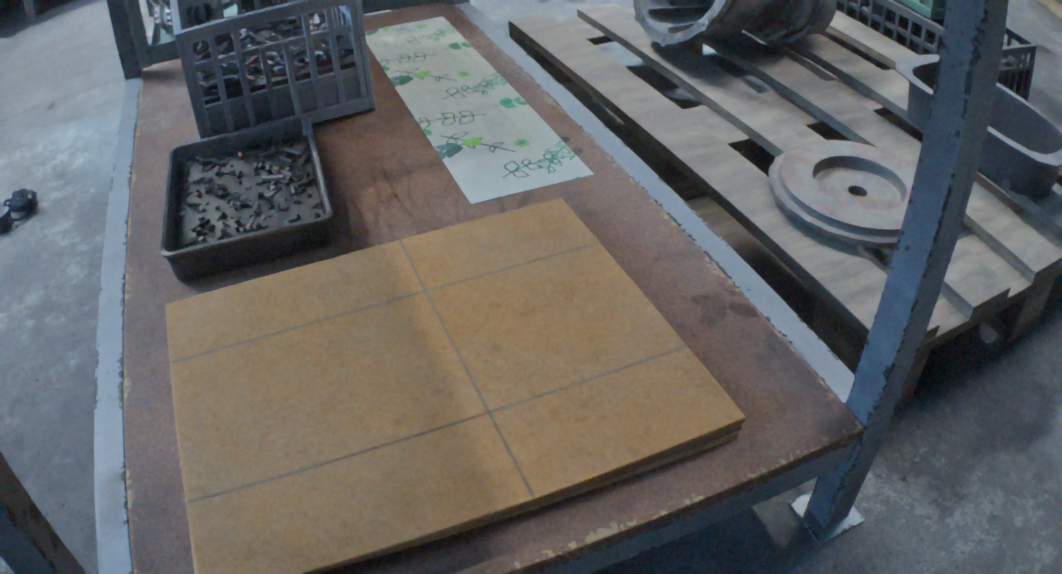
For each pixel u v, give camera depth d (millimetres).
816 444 726
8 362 1137
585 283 899
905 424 967
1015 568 756
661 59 1554
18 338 1184
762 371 809
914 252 618
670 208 1053
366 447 725
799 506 880
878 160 1163
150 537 670
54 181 1607
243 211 1058
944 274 630
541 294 888
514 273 919
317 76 1242
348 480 695
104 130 1789
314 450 724
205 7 1698
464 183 1121
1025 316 1042
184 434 741
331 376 800
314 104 1275
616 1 2260
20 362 1137
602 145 1193
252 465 710
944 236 596
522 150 1188
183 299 909
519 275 916
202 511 668
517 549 659
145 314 927
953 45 509
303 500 678
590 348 816
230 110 1218
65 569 476
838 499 813
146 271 998
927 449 929
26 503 447
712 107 1414
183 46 1116
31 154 1734
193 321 877
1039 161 1035
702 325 870
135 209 1124
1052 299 1137
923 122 1270
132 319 921
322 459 715
